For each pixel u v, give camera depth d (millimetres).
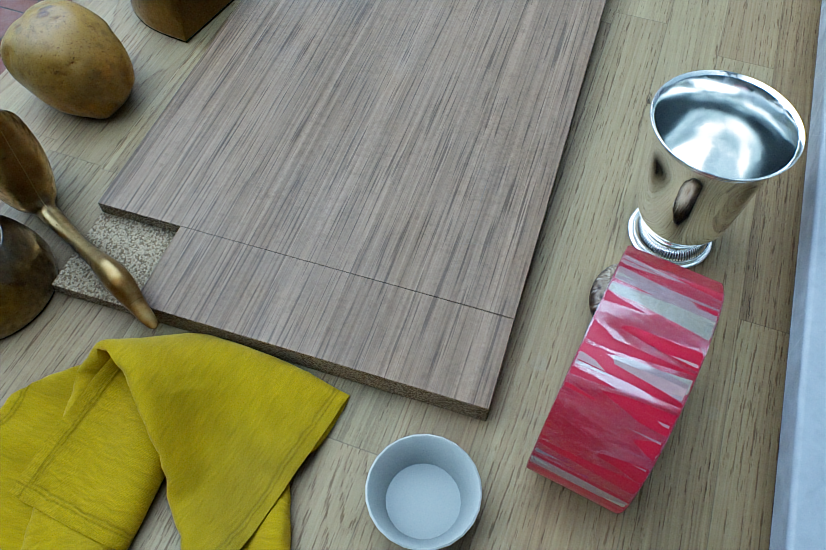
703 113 441
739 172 451
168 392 393
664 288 325
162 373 396
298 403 412
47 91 507
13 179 455
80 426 402
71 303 457
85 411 406
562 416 317
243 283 445
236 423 405
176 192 482
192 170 493
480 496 372
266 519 379
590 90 563
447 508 388
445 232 467
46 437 406
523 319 454
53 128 536
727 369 437
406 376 413
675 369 305
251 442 400
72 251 478
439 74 545
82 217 493
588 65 578
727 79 424
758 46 592
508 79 543
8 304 430
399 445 389
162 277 447
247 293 441
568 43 565
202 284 444
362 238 464
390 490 393
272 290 442
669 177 412
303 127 515
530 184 489
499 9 586
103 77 507
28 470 387
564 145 509
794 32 602
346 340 425
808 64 581
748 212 501
